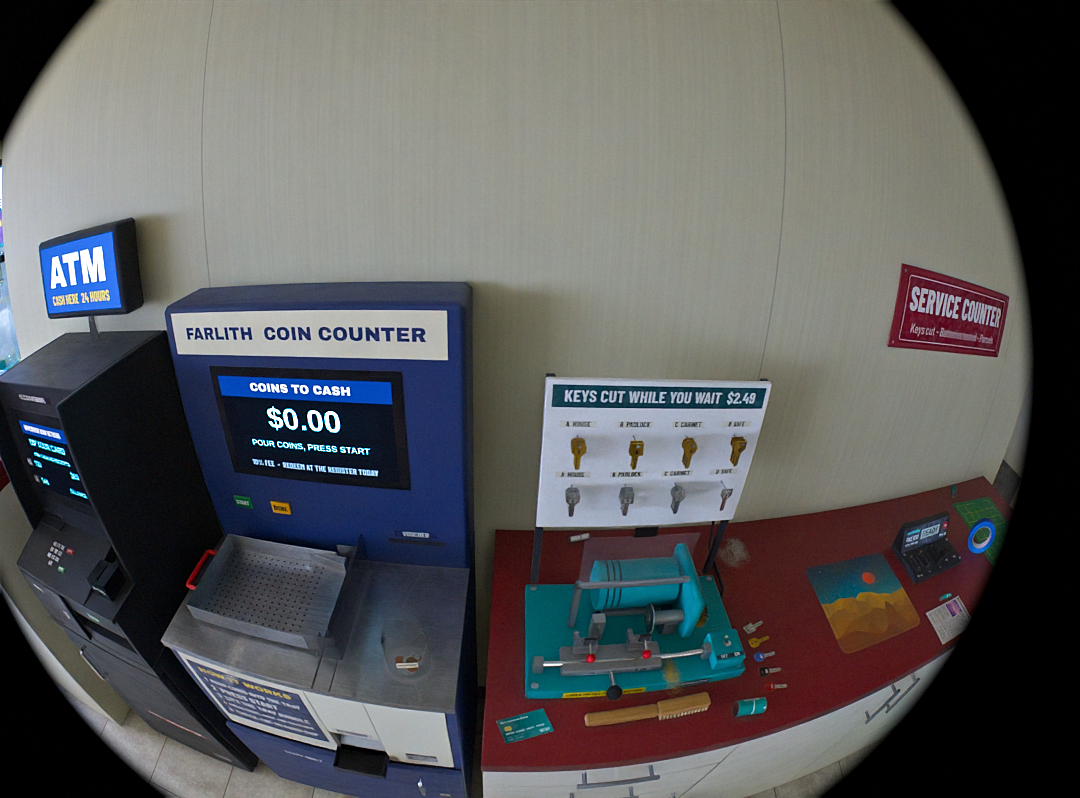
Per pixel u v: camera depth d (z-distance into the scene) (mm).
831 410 1031
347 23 753
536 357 1010
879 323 935
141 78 768
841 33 669
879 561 914
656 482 853
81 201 883
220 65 776
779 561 1003
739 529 1134
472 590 1139
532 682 740
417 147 857
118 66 744
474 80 803
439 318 815
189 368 872
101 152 835
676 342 984
